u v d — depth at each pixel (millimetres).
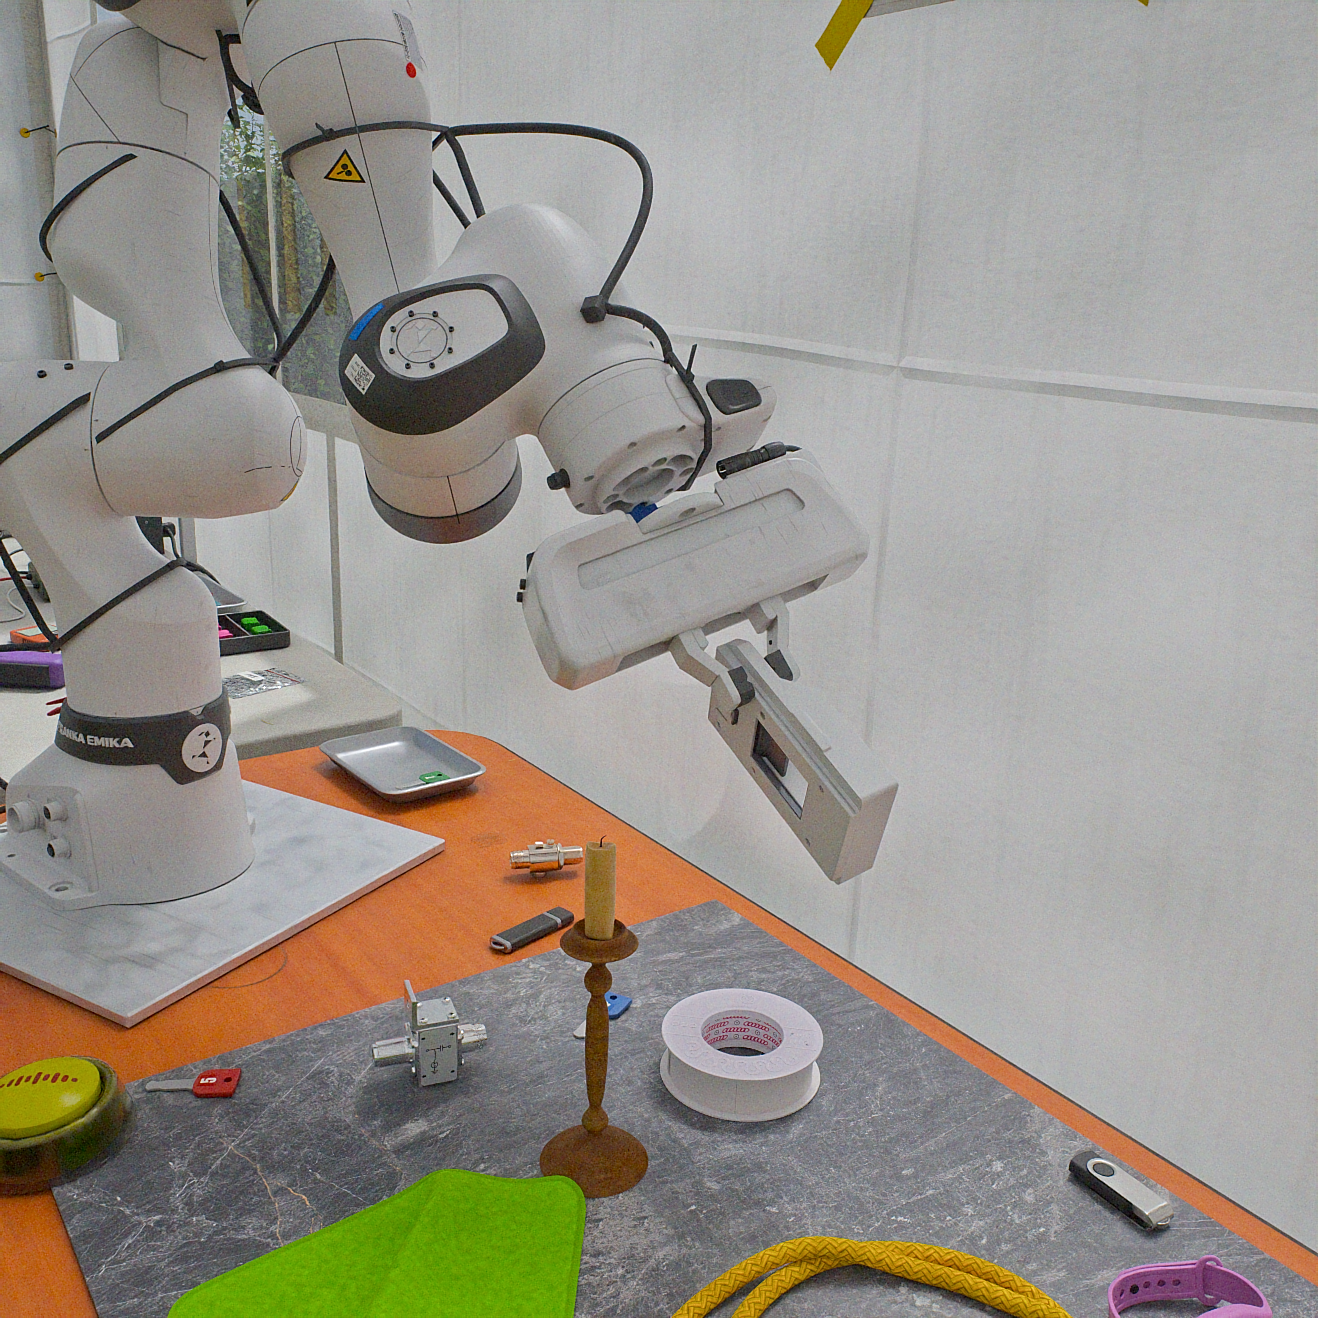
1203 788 702
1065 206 718
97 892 934
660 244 1034
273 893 964
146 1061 773
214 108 913
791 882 1008
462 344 681
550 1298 598
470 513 782
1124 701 734
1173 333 677
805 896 996
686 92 981
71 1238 627
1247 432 652
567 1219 649
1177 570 695
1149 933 744
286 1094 742
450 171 1305
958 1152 713
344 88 751
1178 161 660
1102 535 730
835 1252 614
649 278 1052
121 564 911
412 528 795
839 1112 744
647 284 1056
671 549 694
